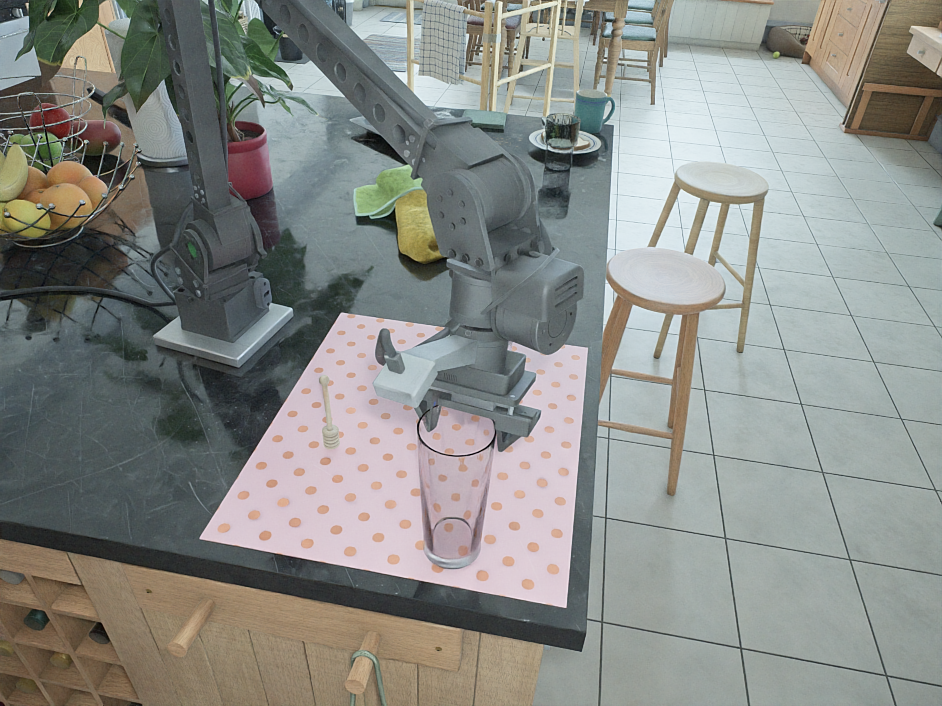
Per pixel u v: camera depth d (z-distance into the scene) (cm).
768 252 332.8
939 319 290.3
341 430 88.0
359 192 144.5
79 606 97.8
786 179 410.9
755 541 190.9
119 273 116.5
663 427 227.2
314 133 175.8
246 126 144.9
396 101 54.3
